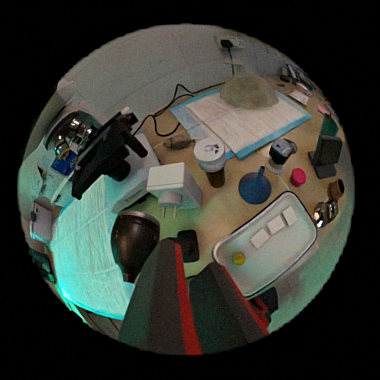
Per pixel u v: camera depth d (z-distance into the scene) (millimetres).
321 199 187
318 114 247
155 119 430
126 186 275
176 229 280
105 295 256
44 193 370
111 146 179
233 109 349
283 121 284
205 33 196
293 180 217
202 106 397
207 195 287
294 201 209
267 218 226
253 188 231
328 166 187
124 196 273
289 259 175
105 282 272
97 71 226
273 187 245
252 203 246
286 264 171
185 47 268
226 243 232
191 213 283
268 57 300
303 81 312
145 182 275
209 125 350
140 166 289
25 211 370
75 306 257
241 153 287
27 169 265
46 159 280
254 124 309
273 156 220
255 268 197
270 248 202
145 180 271
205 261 236
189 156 342
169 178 189
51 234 494
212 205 276
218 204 272
